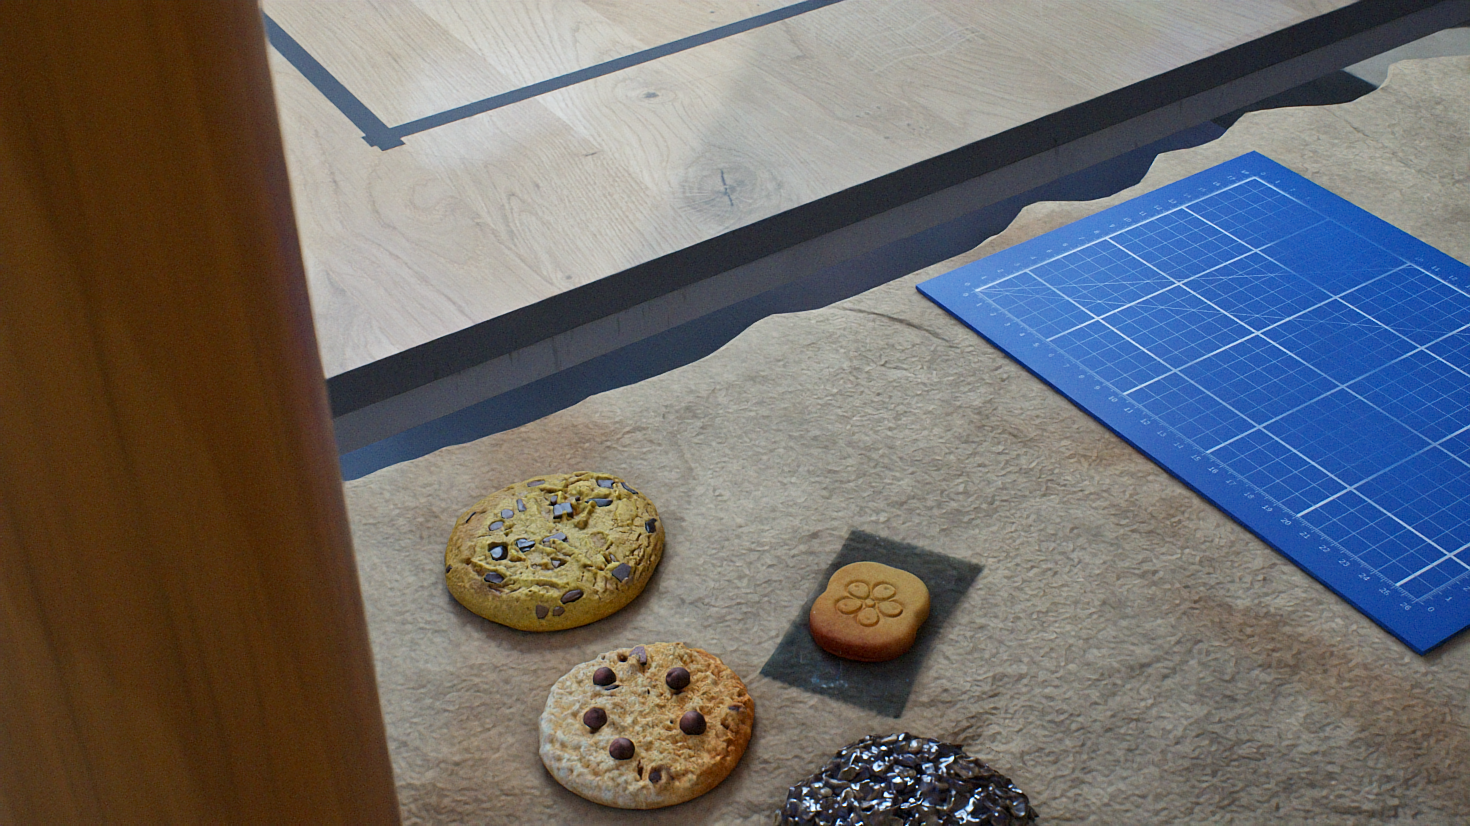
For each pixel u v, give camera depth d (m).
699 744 0.681
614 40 1.682
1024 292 0.924
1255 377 0.865
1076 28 1.684
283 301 0.244
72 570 0.238
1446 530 0.778
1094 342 0.889
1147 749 0.689
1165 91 1.626
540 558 0.760
